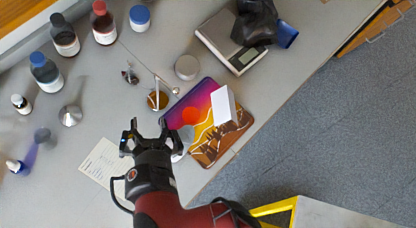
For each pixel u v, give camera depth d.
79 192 0.906
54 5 0.958
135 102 1.000
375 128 2.109
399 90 2.214
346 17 1.197
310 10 1.184
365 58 2.251
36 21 0.950
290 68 1.105
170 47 1.069
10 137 0.923
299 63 1.116
